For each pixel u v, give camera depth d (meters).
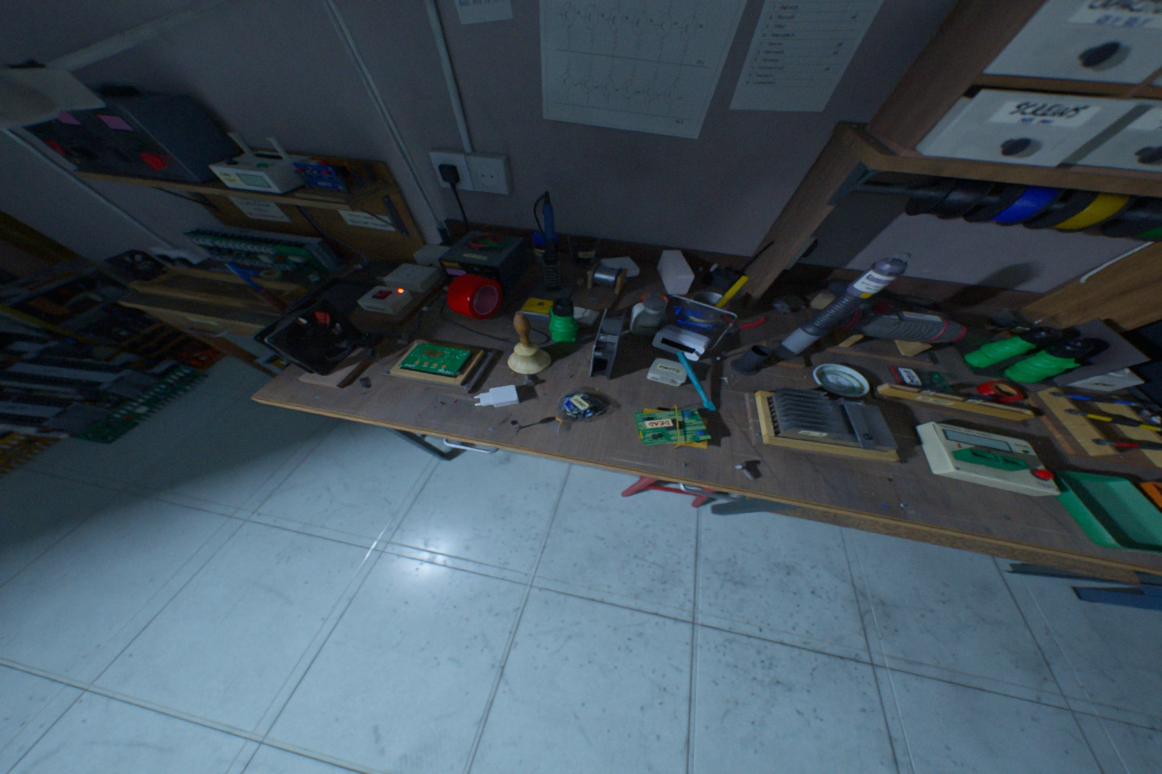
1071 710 0.832
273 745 0.741
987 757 0.772
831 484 0.469
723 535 1.082
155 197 1.043
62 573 0.940
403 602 0.927
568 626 0.905
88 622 0.870
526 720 0.782
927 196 0.539
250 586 0.937
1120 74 0.309
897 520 0.438
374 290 0.666
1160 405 0.598
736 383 0.592
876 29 0.452
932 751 0.775
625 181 0.709
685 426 0.498
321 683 0.811
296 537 1.027
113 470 1.146
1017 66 0.316
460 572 0.981
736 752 0.762
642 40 0.505
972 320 0.753
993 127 0.342
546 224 0.593
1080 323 0.669
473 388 0.558
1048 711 0.829
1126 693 0.858
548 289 0.751
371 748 0.743
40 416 1.045
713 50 0.500
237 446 1.225
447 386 0.546
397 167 0.783
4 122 0.298
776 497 0.453
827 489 0.463
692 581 0.990
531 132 0.656
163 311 0.896
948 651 0.902
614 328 0.515
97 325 1.341
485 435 0.500
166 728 0.751
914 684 0.853
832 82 0.507
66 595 0.907
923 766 0.759
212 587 0.932
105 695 0.782
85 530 1.017
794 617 0.940
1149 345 0.623
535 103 0.609
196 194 0.962
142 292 0.908
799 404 0.486
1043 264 0.698
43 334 1.436
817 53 0.482
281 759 0.728
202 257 1.306
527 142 0.675
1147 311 0.587
